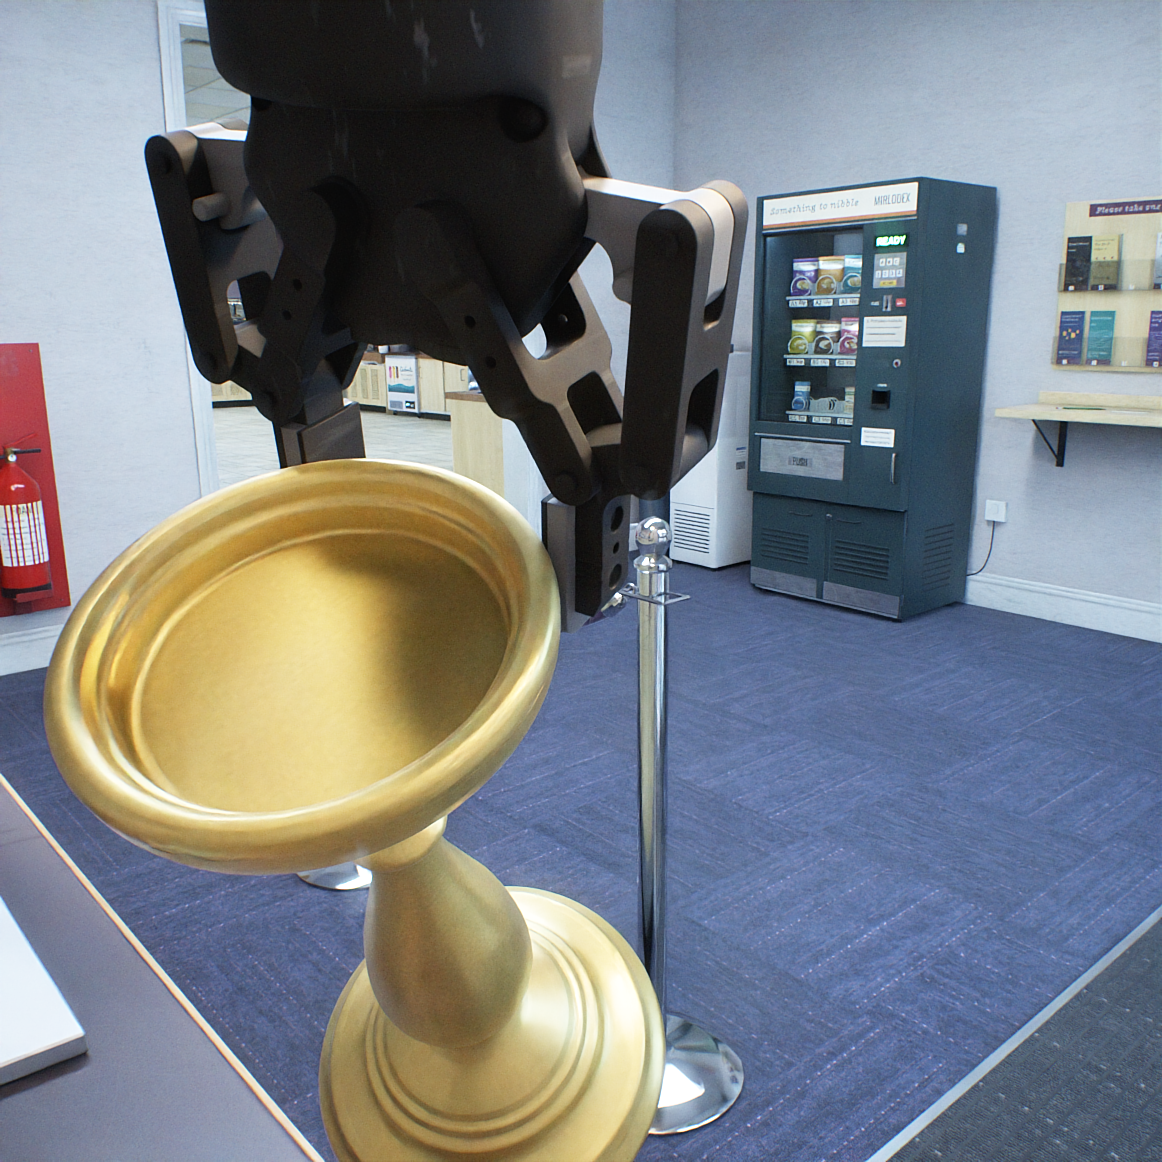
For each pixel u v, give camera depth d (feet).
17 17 11.955
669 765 10.144
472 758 0.660
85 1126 1.670
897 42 15.326
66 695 0.721
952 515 15.091
